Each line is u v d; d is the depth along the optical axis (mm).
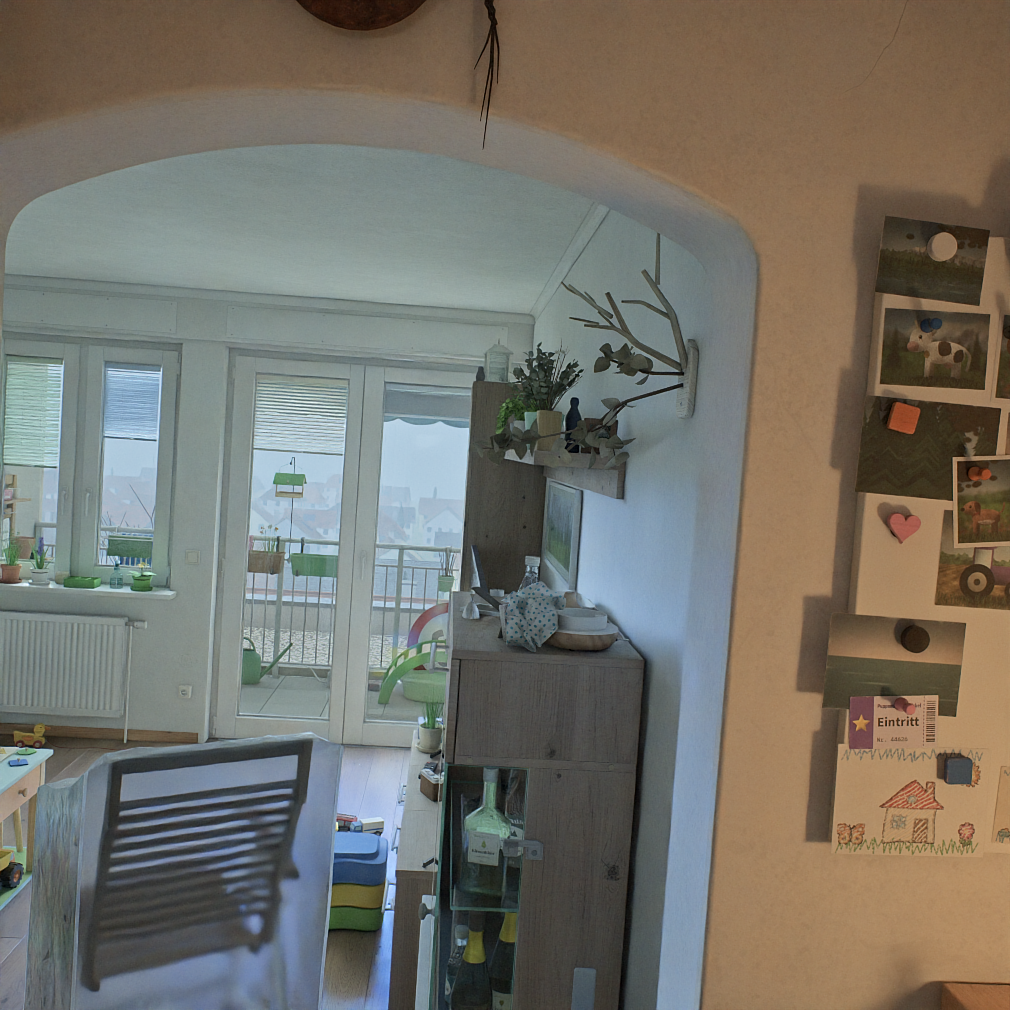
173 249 4352
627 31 910
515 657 1958
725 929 962
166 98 897
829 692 934
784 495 942
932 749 943
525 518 4394
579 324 3554
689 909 1024
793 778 958
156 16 886
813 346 936
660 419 2051
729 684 950
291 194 3215
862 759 939
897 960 974
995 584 937
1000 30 930
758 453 939
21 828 4155
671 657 1817
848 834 943
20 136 901
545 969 1996
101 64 885
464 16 901
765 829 959
